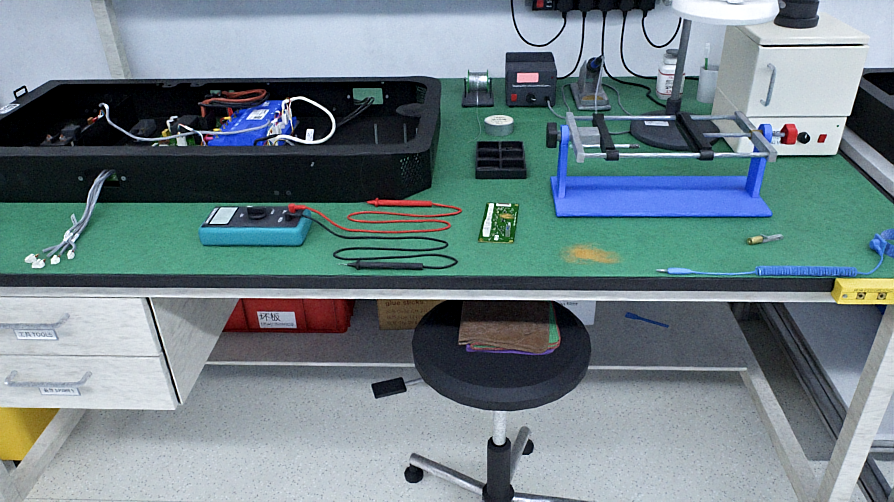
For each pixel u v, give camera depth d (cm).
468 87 170.9
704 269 107.2
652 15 185.8
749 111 136.0
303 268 110.2
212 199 130.1
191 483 171.9
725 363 176.5
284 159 125.1
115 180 137.0
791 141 118.9
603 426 184.9
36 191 130.9
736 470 171.3
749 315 224.2
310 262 111.7
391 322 190.0
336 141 154.6
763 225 118.4
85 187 130.0
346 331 191.5
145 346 122.0
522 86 167.9
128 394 128.2
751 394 172.4
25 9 192.7
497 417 139.5
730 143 145.0
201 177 127.8
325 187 127.7
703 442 179.3
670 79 170.3
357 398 196.3
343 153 124.2
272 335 190.8
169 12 191.3
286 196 129.0
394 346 185.5
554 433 183.2
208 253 114.9
